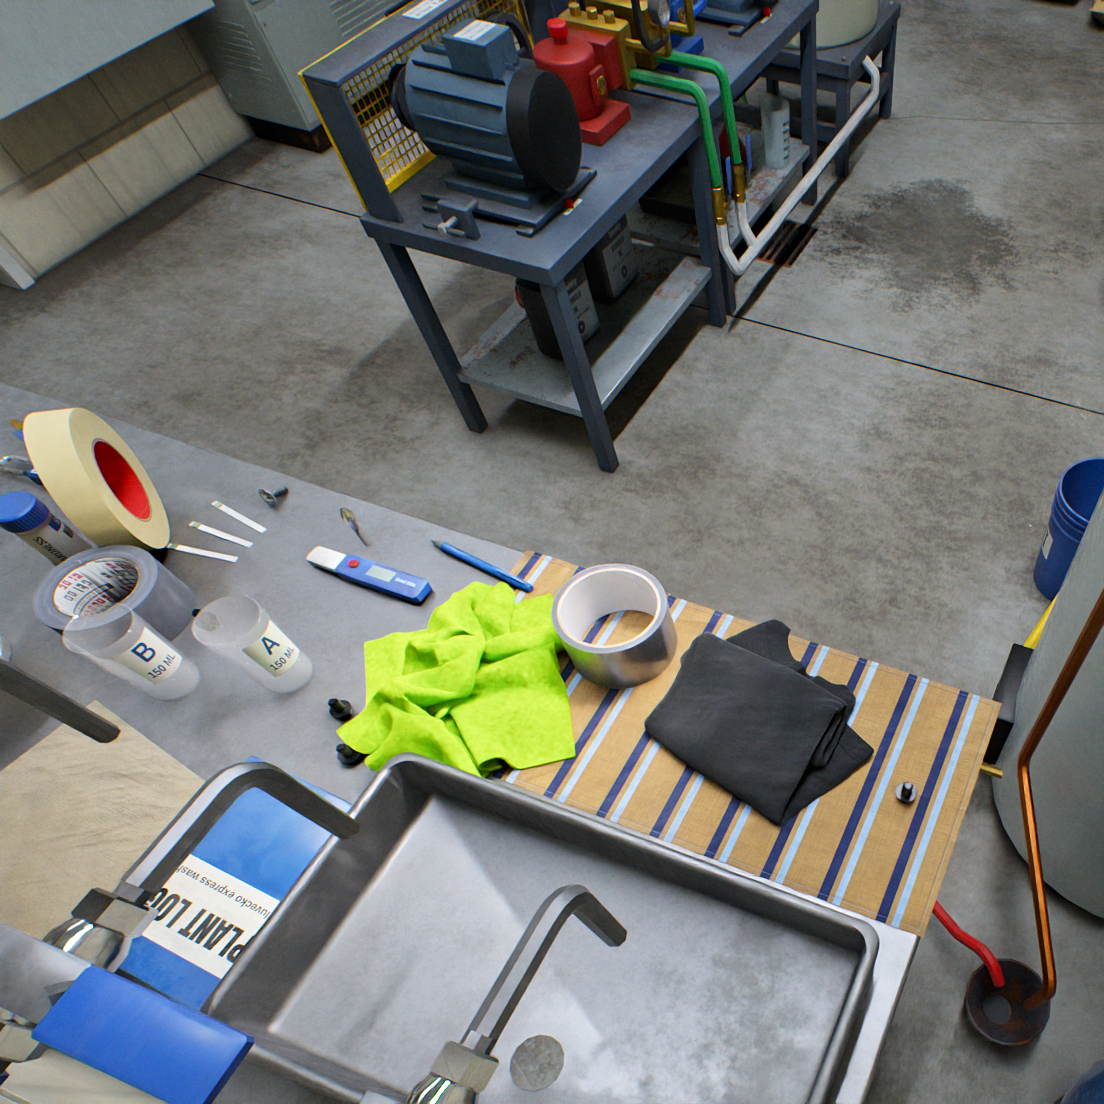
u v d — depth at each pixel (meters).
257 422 2.182
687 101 1.974
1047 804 1.346
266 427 2.174
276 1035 0.570
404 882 0.630
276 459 2.117
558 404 1.985
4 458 0.832
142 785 0.670
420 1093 0.198
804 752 0.672
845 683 0.741
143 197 2.645
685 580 1.960
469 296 2.482
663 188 2.465
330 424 2.187
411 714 0.656
